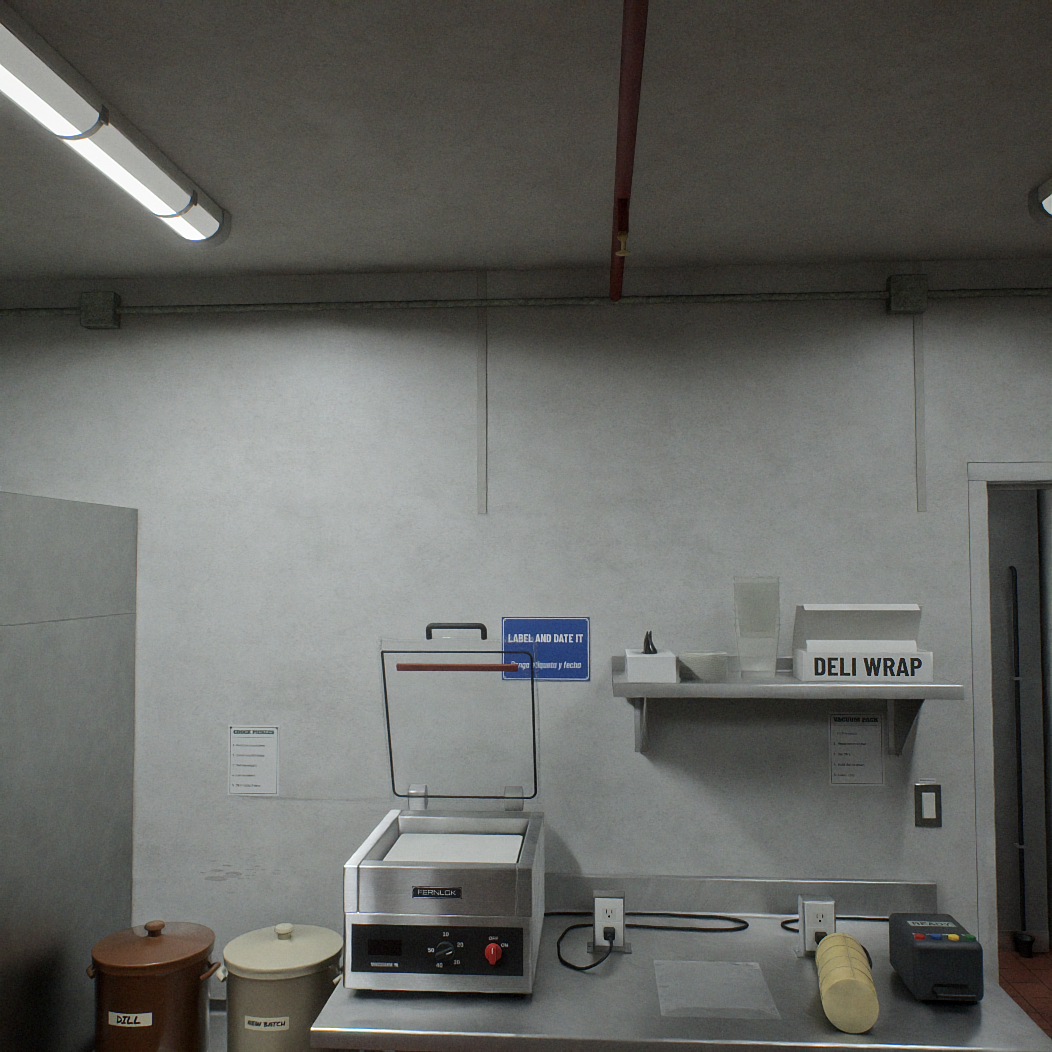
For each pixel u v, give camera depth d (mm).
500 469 2818
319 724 2820
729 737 2741
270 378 2876
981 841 2683
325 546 2843
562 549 2796
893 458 2746
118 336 2913
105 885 2664
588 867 2751
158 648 2862
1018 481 2734
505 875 2168
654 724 2756
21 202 2309
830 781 2711
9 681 2233
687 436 2787
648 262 2774
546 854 2760
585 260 2755
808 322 2779
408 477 2835
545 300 2798
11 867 2237
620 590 2780
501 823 2605
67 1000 2471
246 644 2845
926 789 2693
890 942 2318
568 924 2633
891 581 2731
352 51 1637
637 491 2789
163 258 2729
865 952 2427
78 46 1619
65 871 2464
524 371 2827
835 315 2774
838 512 2749
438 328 2849
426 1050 2024
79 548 2539
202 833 2828
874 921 2650
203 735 2841
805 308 2781
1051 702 4820
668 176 2163
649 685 2466
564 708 2775
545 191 2248
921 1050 1959
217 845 2824
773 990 2220
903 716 2625
